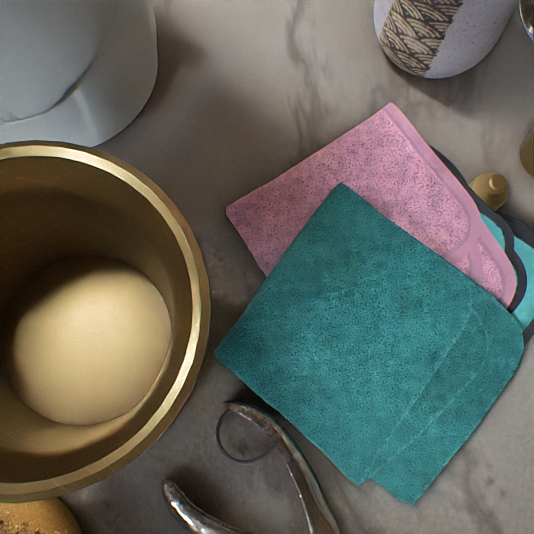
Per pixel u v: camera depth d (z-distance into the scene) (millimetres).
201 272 233
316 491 307
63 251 310
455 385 321
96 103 314
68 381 305
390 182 341
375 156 344
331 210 324
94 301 314
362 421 315
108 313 312
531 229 339
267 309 316
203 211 348
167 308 312
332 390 316
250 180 352
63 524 293
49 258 312
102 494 316
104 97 314
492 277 334
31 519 286
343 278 321
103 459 219
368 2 378
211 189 351
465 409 322
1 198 254
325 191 338
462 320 321
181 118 359
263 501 317
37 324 311
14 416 282
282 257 322
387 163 344
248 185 352
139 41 309
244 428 324
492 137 361
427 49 331
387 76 368
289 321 317
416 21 318
